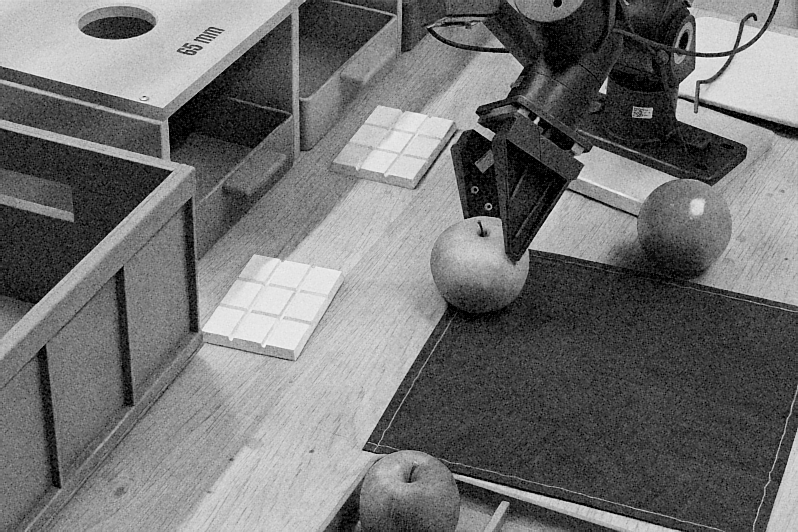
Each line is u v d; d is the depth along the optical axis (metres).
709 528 1.243
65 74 1.426
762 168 1.649
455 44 1.496
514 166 1.410
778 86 1.742
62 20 1.504
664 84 1.559
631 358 1.402
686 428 1.333
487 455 1.302
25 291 1.418
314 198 1.588
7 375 1.119
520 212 1.411
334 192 1.597
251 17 1.517
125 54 1.457
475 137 1.485
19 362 1.129
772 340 1.426
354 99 1.717
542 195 1.410
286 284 1.461
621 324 1.439
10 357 1.117
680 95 1.730
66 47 1.464
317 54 1.787
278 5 1.537
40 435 1.194
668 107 1.575
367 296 1.466
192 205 1.313
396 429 1.325
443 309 1.454
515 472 1.287
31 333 1.134
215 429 1.322
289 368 1.384
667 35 1.542
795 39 1.826
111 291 1.240
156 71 1.434
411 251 1.522
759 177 1.636
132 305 1.276
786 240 1.550
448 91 1.756
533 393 1.363
